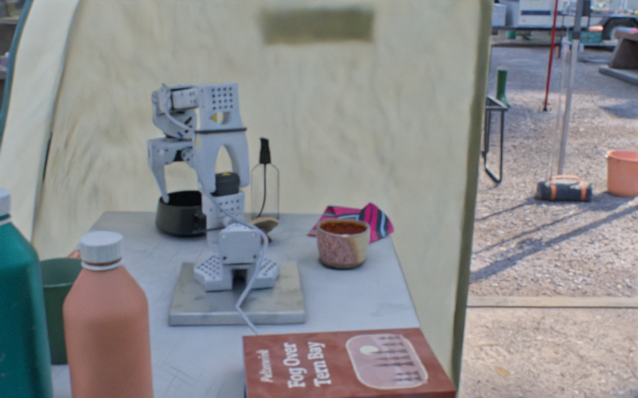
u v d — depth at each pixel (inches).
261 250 43.34
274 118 52.13
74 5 48.69
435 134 52.41
